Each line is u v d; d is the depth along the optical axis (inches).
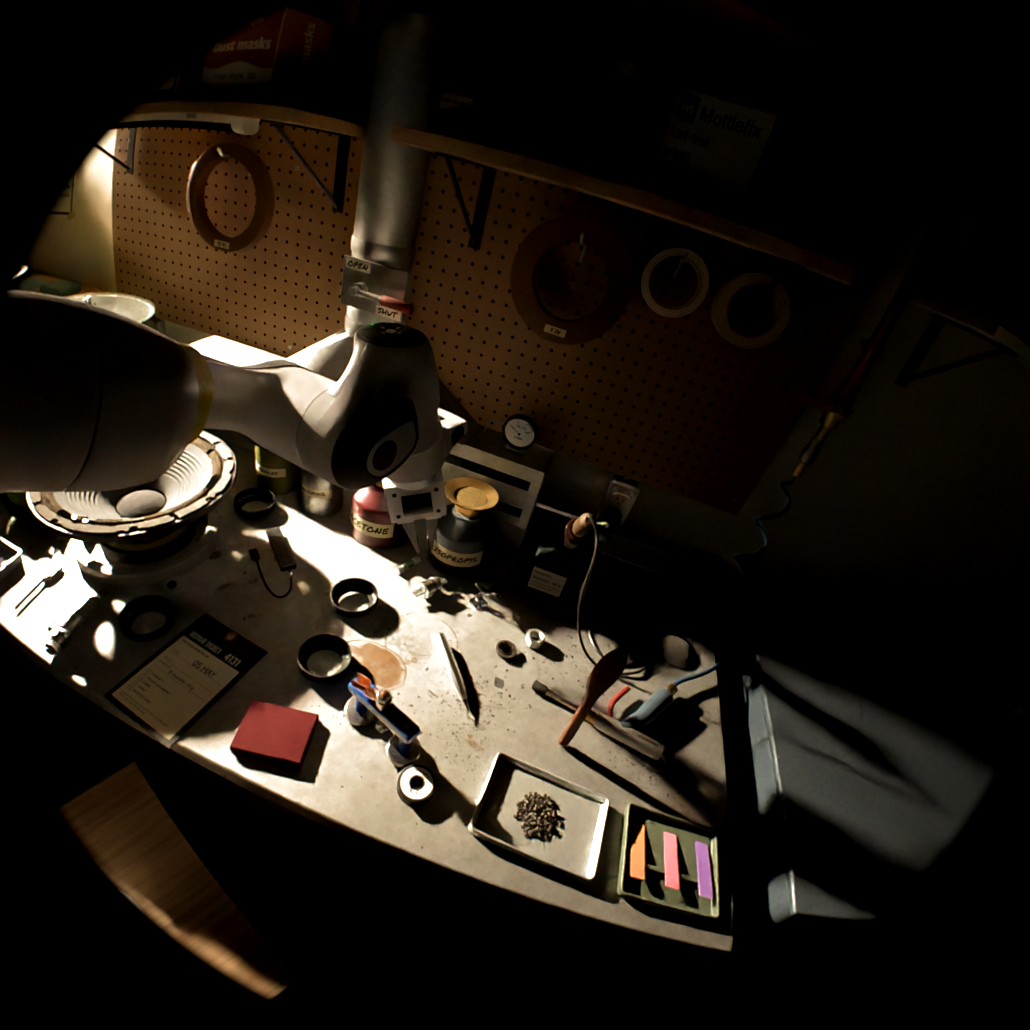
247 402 17.55
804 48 18.30
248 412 17.80
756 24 17.92
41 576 25.25
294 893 38.99
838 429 33.11
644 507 40.29
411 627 30.27
